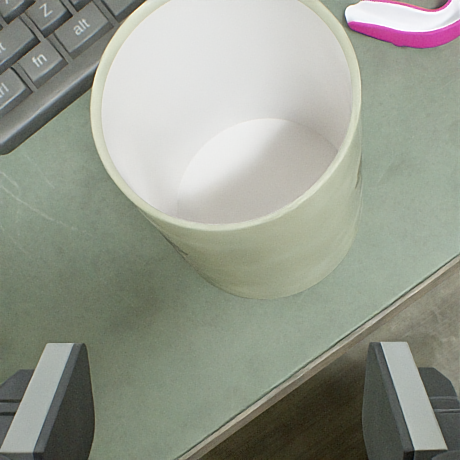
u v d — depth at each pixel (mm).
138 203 277
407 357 143
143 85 319
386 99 396
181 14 299
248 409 387
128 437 393
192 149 396
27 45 407
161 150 363
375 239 388
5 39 406
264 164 397
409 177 390
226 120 394
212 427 388
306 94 359
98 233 408
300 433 1128
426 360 1117
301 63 331
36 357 405
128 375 397
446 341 1116
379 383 141
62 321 405
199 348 393
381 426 139
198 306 396
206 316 395
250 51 334
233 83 361
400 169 391
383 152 393
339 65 295
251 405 404
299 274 355
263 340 389
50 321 406
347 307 386
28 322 408
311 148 395
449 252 382
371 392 149
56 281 408
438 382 144
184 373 393
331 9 406
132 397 395
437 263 382
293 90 362
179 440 389
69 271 408
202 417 389
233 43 328
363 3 393
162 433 391
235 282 356
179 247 322
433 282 389
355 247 389
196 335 394
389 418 131
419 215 387
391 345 147
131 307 401
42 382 136
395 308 385
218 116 387
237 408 387
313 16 284
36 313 408
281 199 394
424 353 1118
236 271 332
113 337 400
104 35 407
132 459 391
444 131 390
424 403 130
